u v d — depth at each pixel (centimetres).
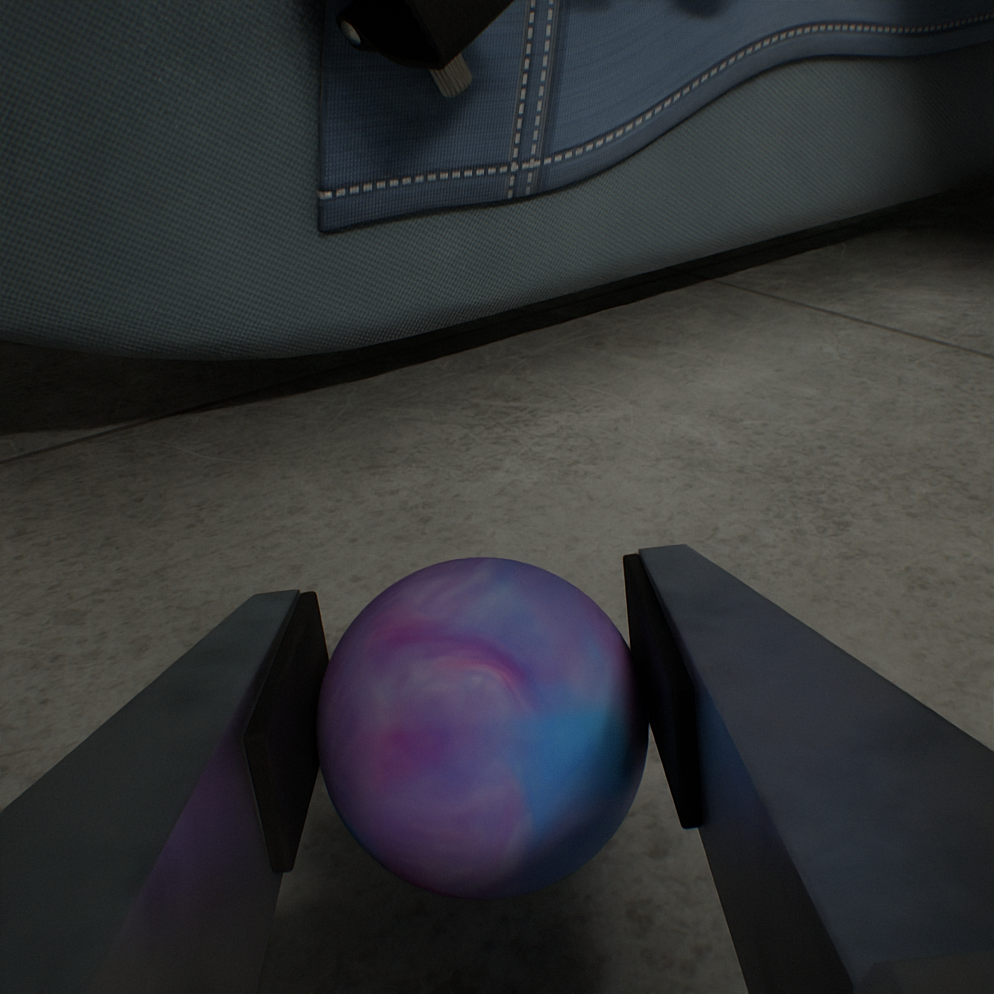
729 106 31.8
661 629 10.1
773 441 25.5
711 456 25.0
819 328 32.7
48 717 17.3
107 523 23.4
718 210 33.1
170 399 29.9
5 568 21.8
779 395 28.1
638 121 29.4
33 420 29.0
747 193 33.7
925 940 5.2
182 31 21.7
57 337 22.7
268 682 10.0
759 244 42.0
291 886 13.9
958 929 5.3
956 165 40.1
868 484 23.3
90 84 21.0
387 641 10.0
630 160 30.2
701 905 13.3
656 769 15.6
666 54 29.2
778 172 34.2
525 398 28.7
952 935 5.2
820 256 40.0
